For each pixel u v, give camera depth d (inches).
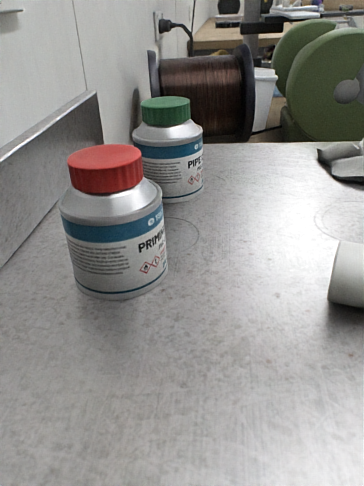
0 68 14.57
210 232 14.62
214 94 31.01
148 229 10.89
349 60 25.88
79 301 11.63
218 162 20.69
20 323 10.95
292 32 35.74
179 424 8.11
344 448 7.52
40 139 15.87
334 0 152.39
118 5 30.00
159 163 15.92
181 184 16.44
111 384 9.05
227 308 11.04
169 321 10.71
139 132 16.19
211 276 12.33
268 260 12.91
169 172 16.08
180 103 15.60
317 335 10.00
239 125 33.87
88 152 11.07
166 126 15.64
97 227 10.32
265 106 36.73
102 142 23.73
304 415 8.14
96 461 7.55
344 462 7.29
